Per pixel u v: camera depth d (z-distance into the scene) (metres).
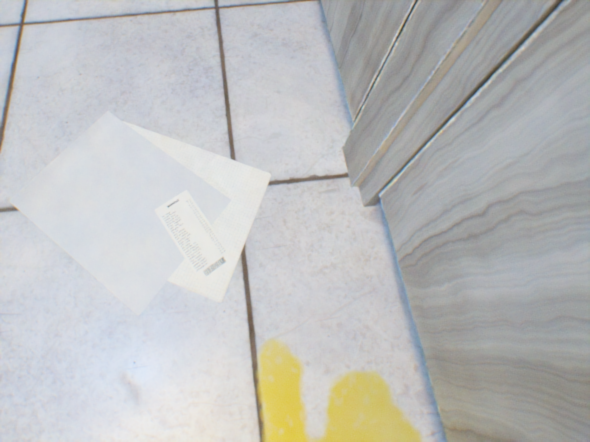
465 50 0.329
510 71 0.279
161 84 0.731
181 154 0.666
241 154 0.666
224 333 0.546
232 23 0.795
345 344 0.538
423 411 0.503
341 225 0.611
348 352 0.534
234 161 0.659
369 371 0.523
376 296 0.565
